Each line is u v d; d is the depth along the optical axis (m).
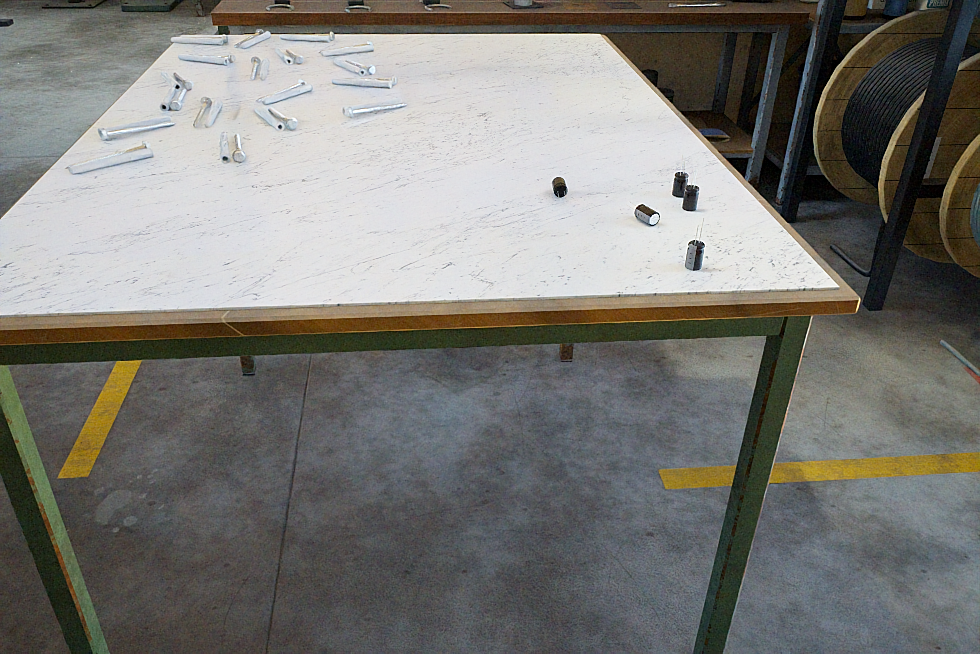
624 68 1.451
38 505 0.835
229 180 0.972
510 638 1.355
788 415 1.882
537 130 1.150
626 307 0.745
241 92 1.281
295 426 1.815
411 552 1.509
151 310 0.715
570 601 1.421
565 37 1.651
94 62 4.417
